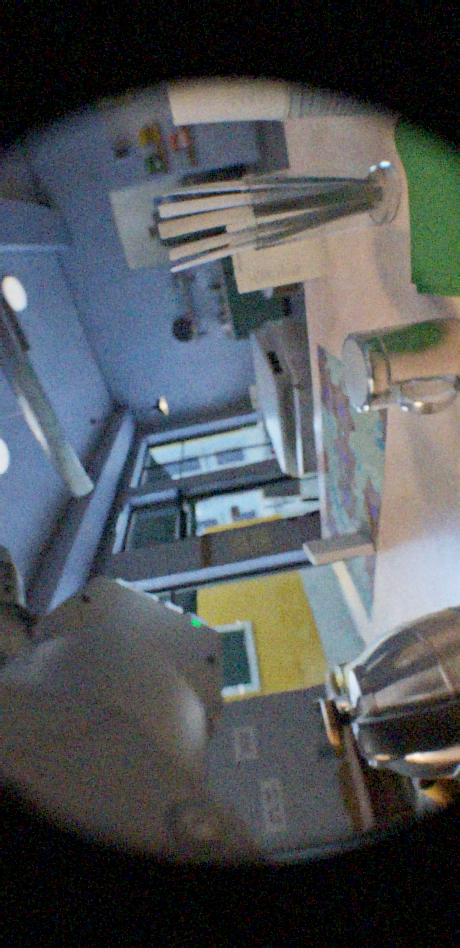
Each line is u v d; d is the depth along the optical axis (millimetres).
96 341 5393
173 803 52
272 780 1830
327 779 1778
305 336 1681
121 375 5731
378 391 267
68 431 4146
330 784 1752
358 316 461
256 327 5099
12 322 2344
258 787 1812
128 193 5875
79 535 3375
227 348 5629
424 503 393
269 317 5033
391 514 499
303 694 2220
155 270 4907
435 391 276
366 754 194
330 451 764
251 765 1921
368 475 560
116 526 4039
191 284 5057
